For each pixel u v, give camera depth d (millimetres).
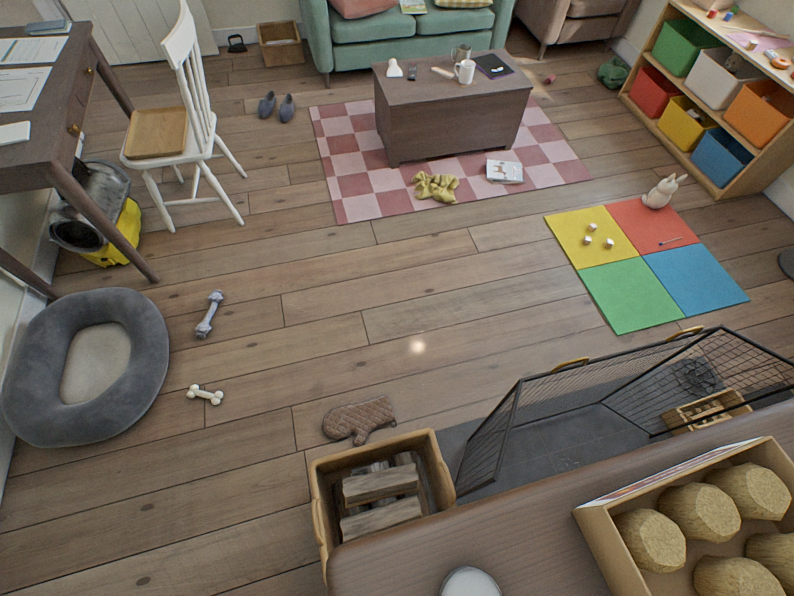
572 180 2416
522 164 2479
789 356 1835
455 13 2630
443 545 252
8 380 1470
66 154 1417
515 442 1576
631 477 277
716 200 2359
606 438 1597
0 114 1380
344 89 2857
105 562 1331
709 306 1955
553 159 2515
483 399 1675
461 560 248
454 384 1705
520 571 246
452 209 2259
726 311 1955
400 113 2096
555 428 1611
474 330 1849
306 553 1364
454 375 1727
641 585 208
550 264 2073
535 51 3242
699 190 2418
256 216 2178
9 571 1308
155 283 1924
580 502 268
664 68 2524
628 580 219
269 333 1803
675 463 283
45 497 1425
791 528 252
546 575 245
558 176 2431
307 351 1763
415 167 2428
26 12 2644
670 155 2589
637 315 1912
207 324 1769
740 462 275
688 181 2458
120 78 2831
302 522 1413
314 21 2417
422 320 1867
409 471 1244
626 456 290
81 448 1517
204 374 1690
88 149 2419
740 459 274
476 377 1726
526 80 2207
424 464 1470
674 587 243
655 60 2574
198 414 1600
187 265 1988
